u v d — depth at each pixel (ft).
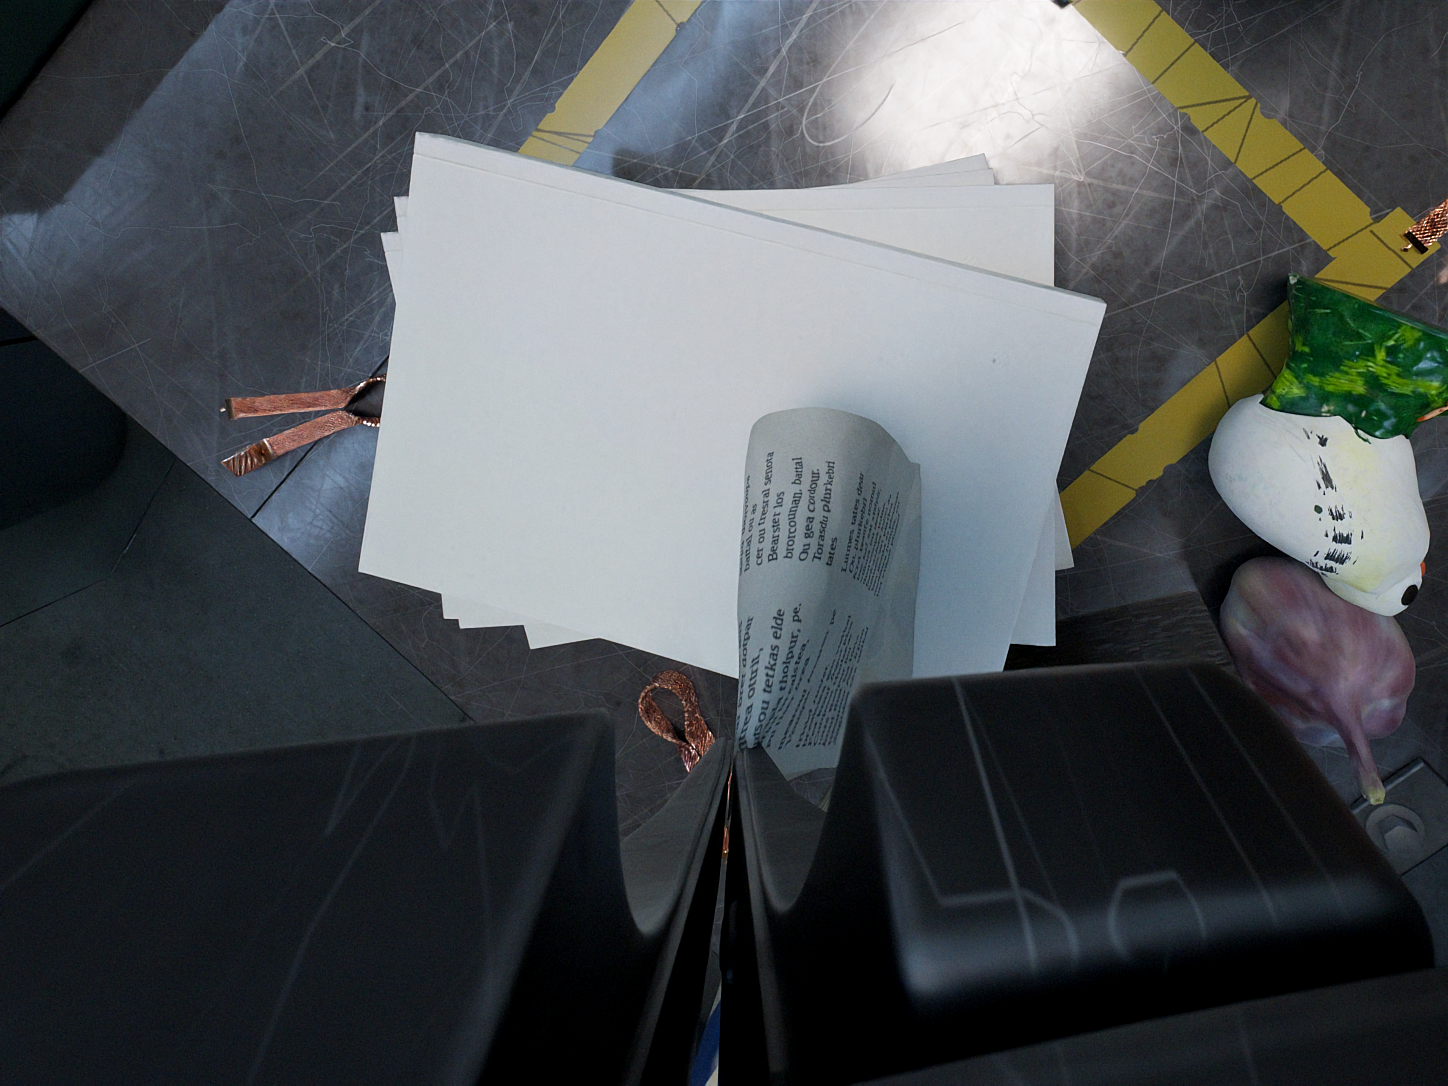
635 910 0.178
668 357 0.649
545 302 0.656
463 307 0.667
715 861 0.288
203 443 0.932
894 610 0.566
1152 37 0.719
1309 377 0.626
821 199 0.644
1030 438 0.617
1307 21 0.700
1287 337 0.745
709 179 0.800
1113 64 0.728
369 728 5.080
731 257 0.627
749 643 0.379
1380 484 0.589
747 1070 0.167
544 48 0.801
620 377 0.658
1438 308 0.724
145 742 5.323
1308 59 0.705
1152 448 0.780
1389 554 0.584
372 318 0.878
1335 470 0.591
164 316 0.912
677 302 0.640
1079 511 0.801
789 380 0.638
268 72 0.846
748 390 0.644
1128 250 0.753
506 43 0.806
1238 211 0.734
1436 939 0.744
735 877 0.264
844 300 0.620
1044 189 0.618
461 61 0.816
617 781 0.931
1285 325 0.743
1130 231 0.750
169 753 5.312
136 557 5.102
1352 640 0.657
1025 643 0.683
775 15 0.764
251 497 0.936
